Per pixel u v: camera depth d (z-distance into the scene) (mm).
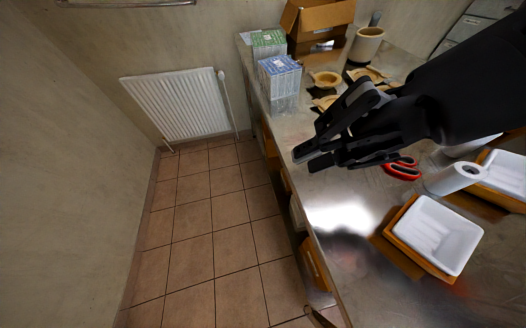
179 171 1571
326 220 357
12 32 840
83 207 879
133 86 1150
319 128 162
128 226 1113
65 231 791
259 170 1534
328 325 565
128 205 1151
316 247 343
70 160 877
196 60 1161
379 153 179
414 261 307
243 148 1707
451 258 277
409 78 144
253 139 1780
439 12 1353
